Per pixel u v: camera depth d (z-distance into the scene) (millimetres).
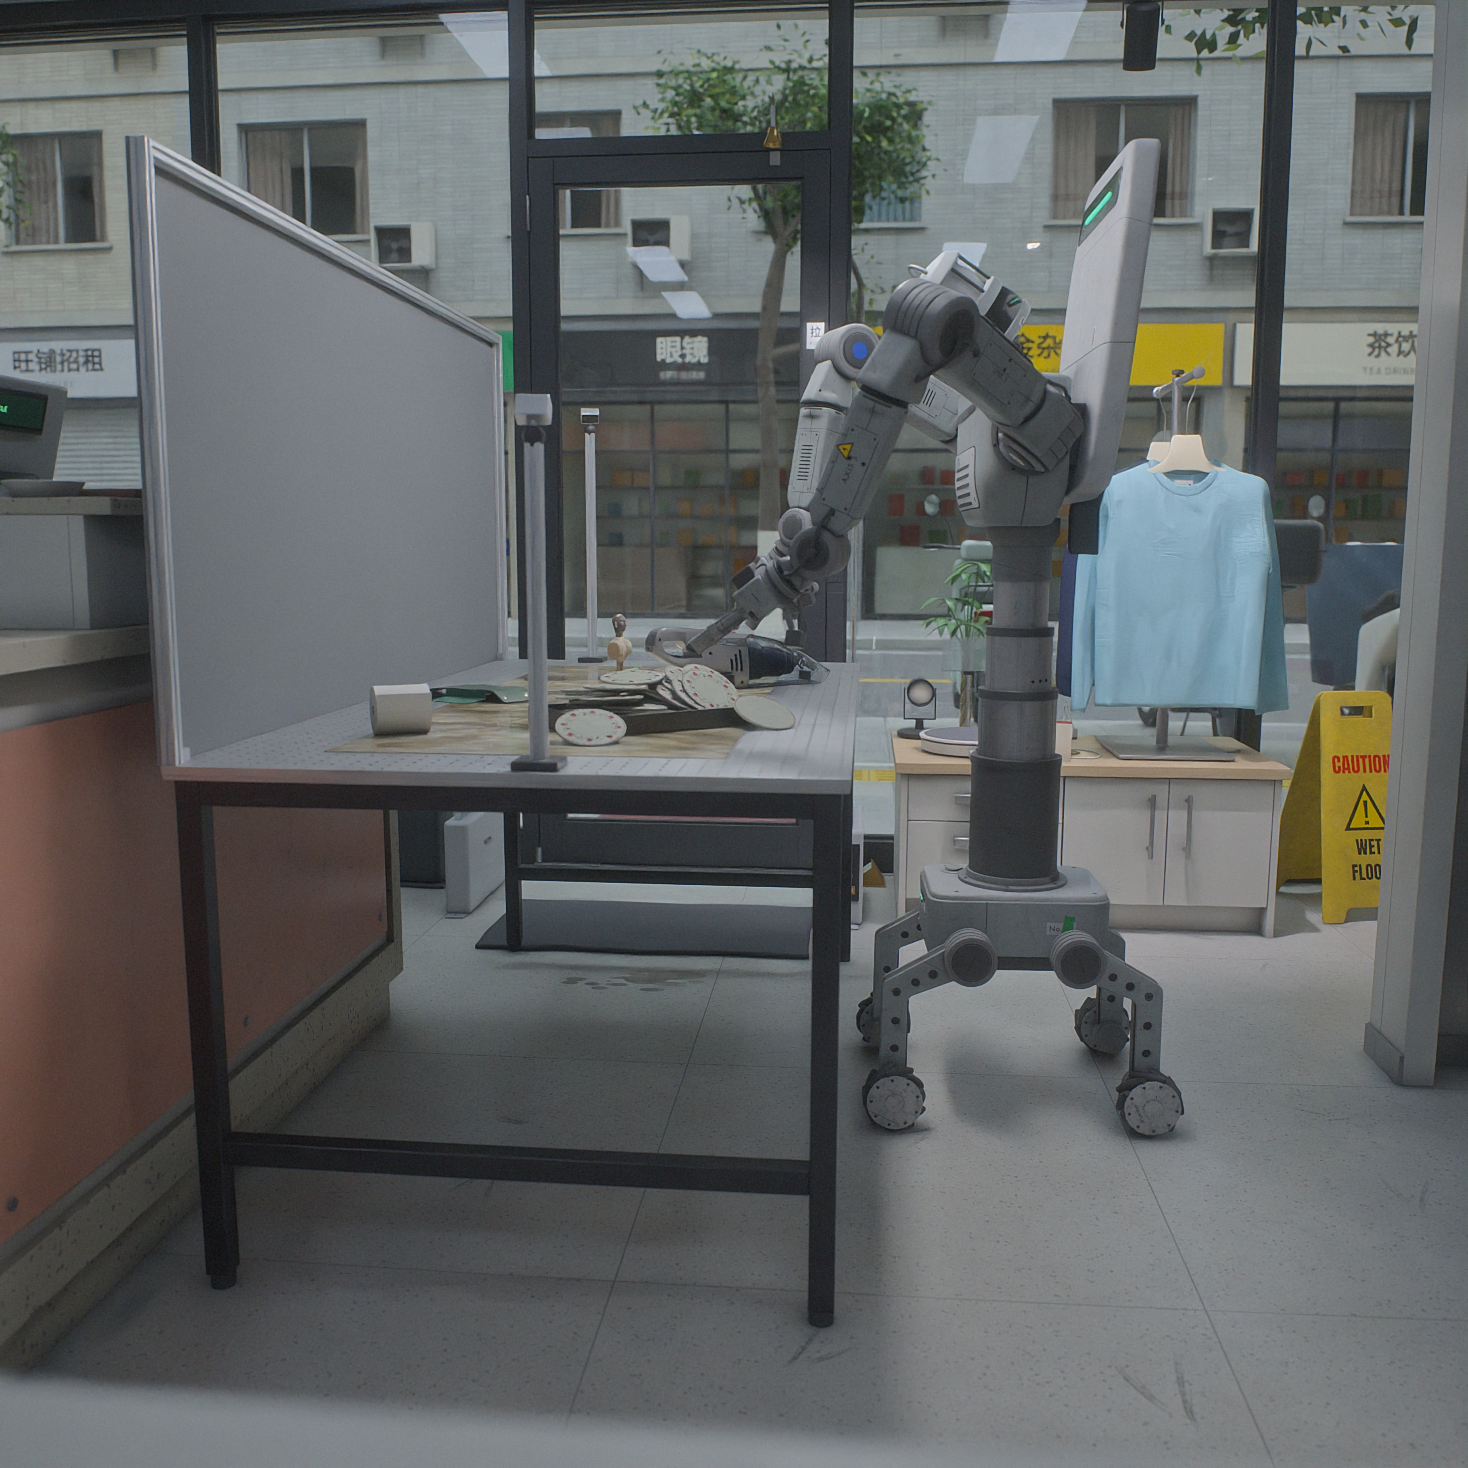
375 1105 2447
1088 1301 1811
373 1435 288
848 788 1636
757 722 2052
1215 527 3470
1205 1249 1944
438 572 2829
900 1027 2366
